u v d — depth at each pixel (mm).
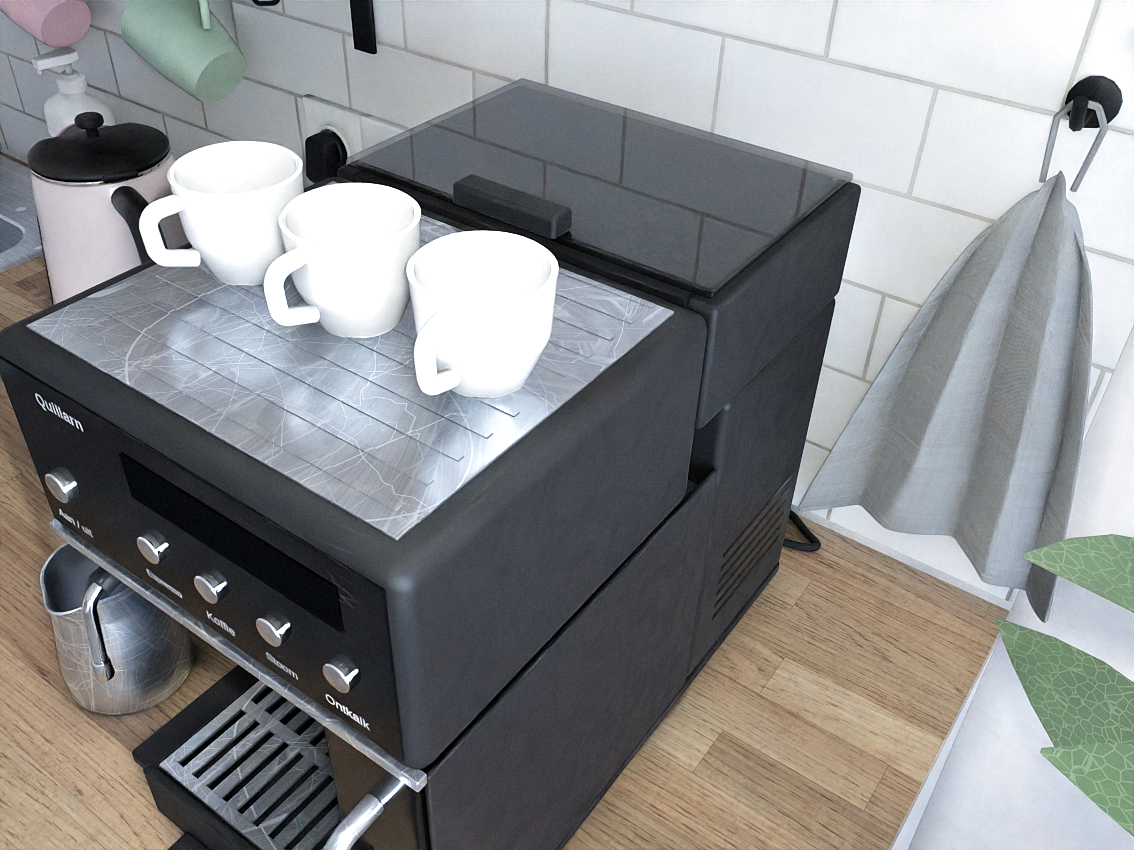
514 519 415
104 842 644
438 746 437
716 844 653
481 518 395
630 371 467
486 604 423
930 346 720
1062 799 893
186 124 1143
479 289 463
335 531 383
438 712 425
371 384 451
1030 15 600
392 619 380
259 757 624
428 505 391
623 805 672
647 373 472
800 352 647
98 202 892
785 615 802
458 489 400
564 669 523
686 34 734
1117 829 874
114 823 654
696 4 718
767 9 690
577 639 522
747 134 745
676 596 630
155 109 1164
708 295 518
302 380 450
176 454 421
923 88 656
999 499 732
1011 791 924
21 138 1379
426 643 394
